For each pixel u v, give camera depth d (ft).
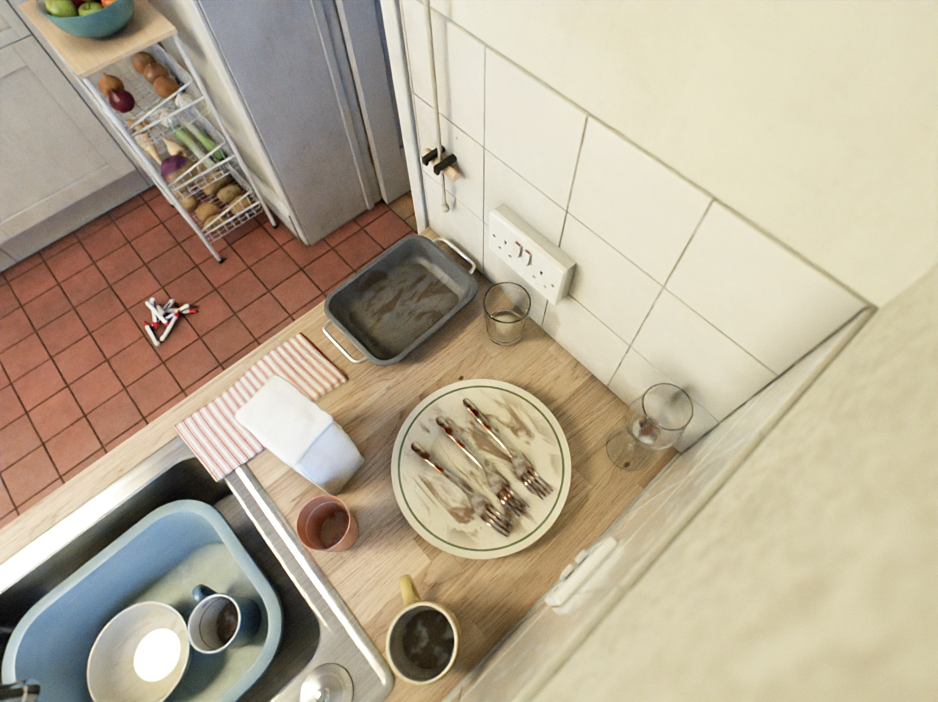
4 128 5.833
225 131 5.779
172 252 7.083
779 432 1.157
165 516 2.733
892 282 1.323
